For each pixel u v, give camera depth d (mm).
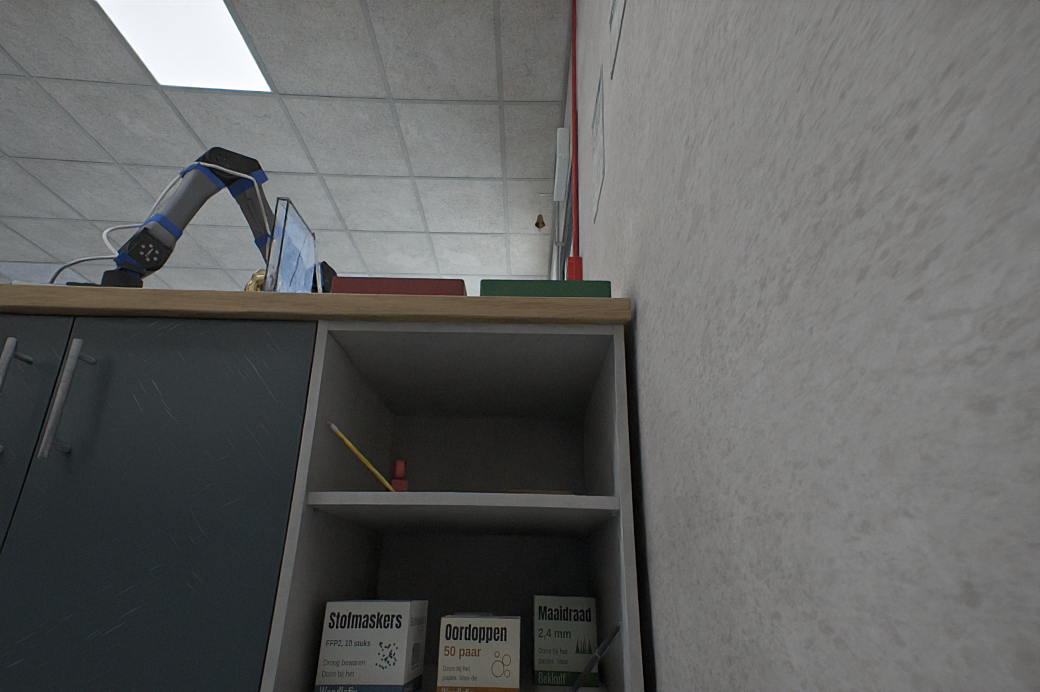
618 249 1210
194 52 2938
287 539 910
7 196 4095
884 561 323
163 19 2792
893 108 322
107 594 894
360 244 4423
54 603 893
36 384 996
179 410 978
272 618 882
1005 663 252
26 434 971
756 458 484
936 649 288
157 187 3909
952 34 285
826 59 392
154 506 931
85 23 2847
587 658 1087
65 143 3586
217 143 3498
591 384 1254
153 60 3001
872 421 331
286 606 881
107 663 866
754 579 491
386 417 1445
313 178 3741
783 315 438
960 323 271
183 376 996
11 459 959
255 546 908
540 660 1081
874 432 329
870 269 335
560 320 1003
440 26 2718
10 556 915
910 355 302
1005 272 249
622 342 1001
